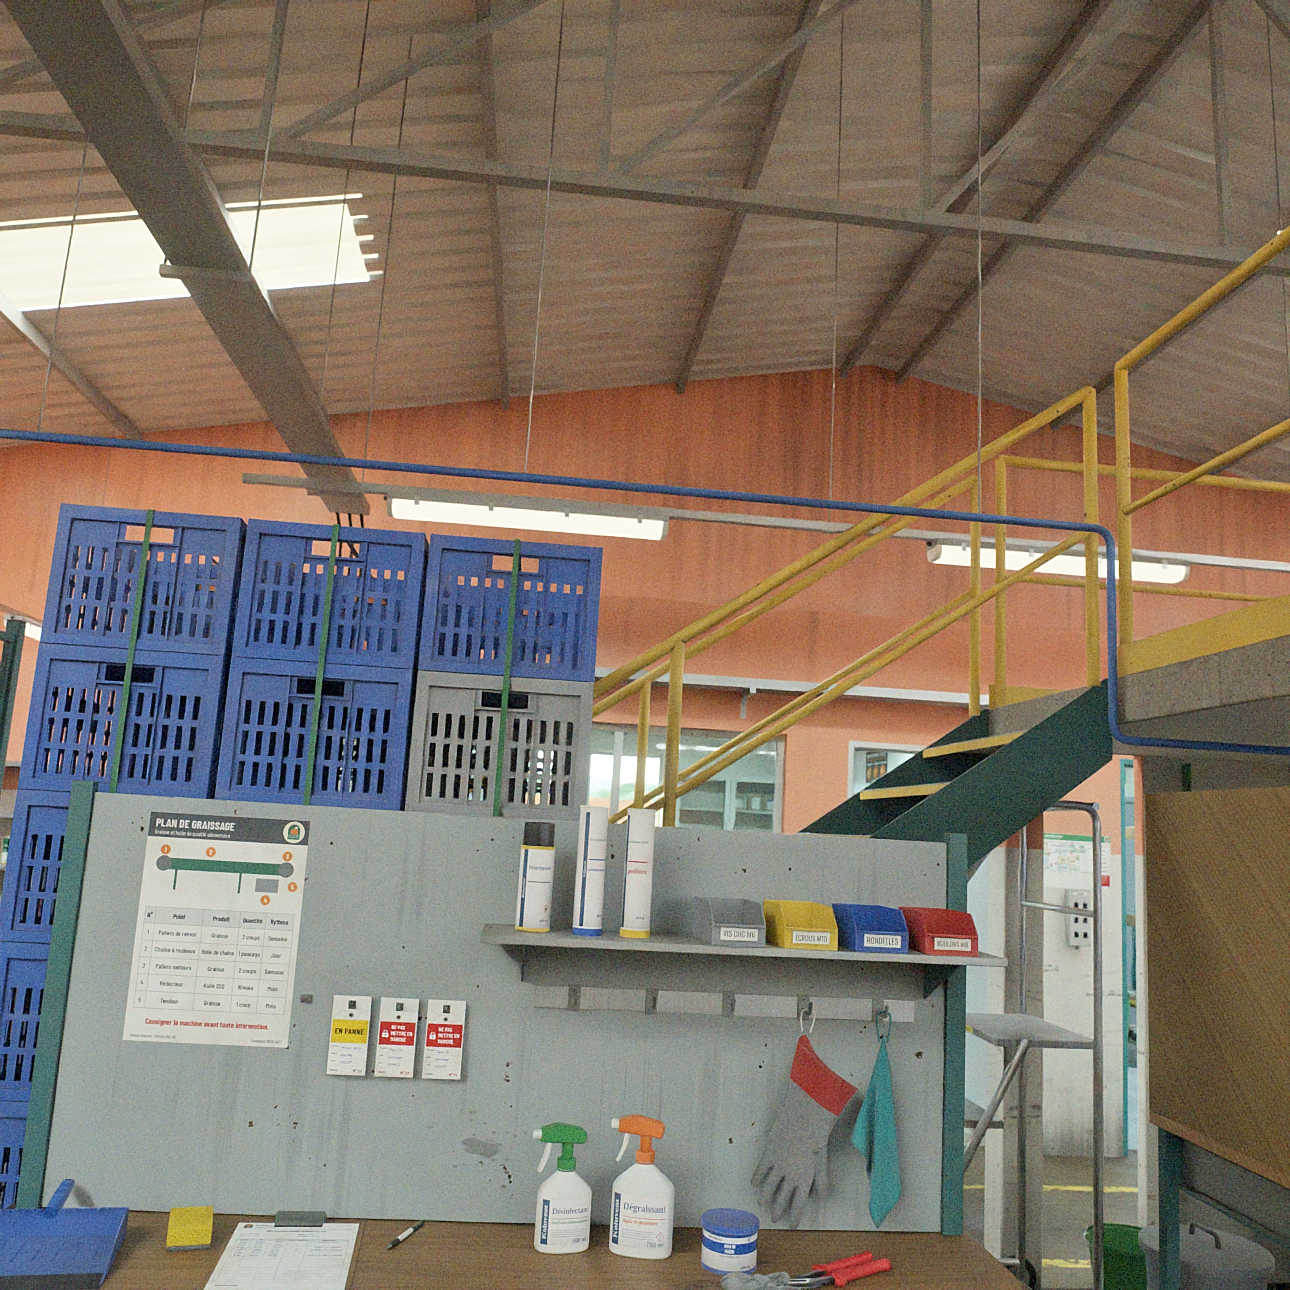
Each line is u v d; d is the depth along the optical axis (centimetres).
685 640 328.8
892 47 618.0
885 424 1088.1
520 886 198.9
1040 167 757.9
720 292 900.8
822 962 212.8
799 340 1013.6
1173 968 298.4
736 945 193.2
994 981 410.5
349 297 816.6
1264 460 1077.1
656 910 211.1
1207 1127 277.8
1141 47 636.1
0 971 201.0
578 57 591.2
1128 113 672.5
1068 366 1007.3
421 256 774.5
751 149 703.1
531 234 764.6
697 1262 186.4
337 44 555.0
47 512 988.9
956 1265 191.1
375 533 222.1
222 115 595.5
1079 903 583.9
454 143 654.8
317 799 212.5
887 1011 206.5
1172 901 301.4
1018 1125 387.2
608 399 1062.1
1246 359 917.3
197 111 589.9
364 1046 200.1
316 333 865.3
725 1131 205.8
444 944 206.0
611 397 1062.8
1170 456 1115.4
